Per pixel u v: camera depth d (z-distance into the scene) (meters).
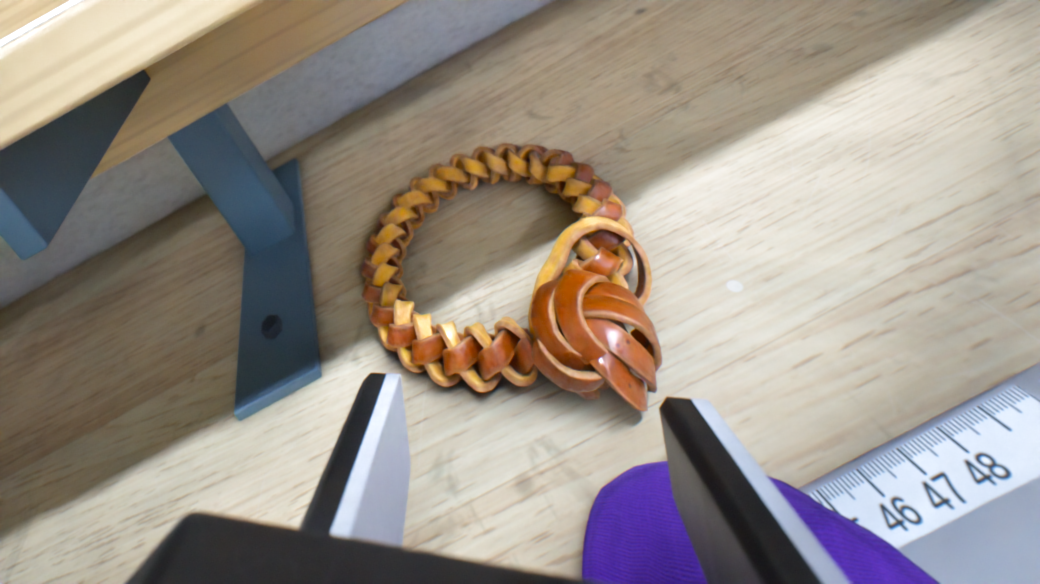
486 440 0.161
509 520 0.141
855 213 0.164
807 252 0.162
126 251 0.387
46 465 0.242
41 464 0.244
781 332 0.147
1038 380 0.112
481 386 0.167
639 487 0.128
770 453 0.127
